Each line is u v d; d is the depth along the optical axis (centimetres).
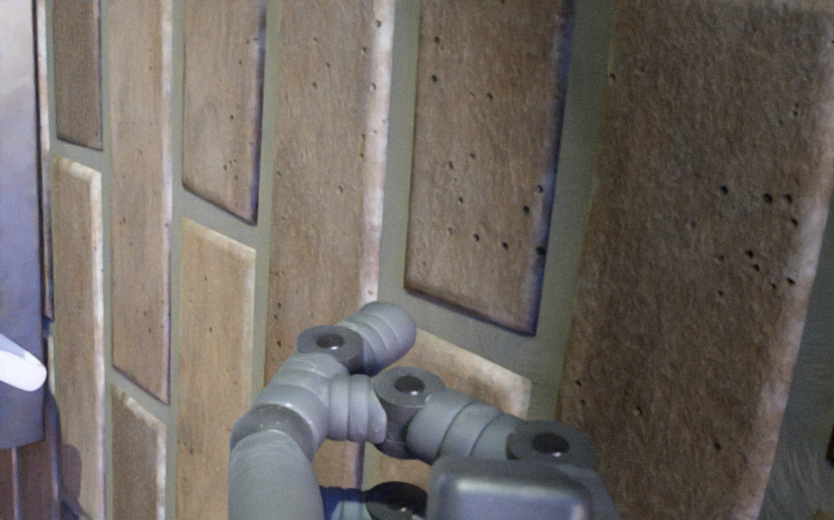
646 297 24.3
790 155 20.5
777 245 21.1
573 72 25.6
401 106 31.6
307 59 35.0
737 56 21.2
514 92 27.2
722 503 23.1
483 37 27.9
